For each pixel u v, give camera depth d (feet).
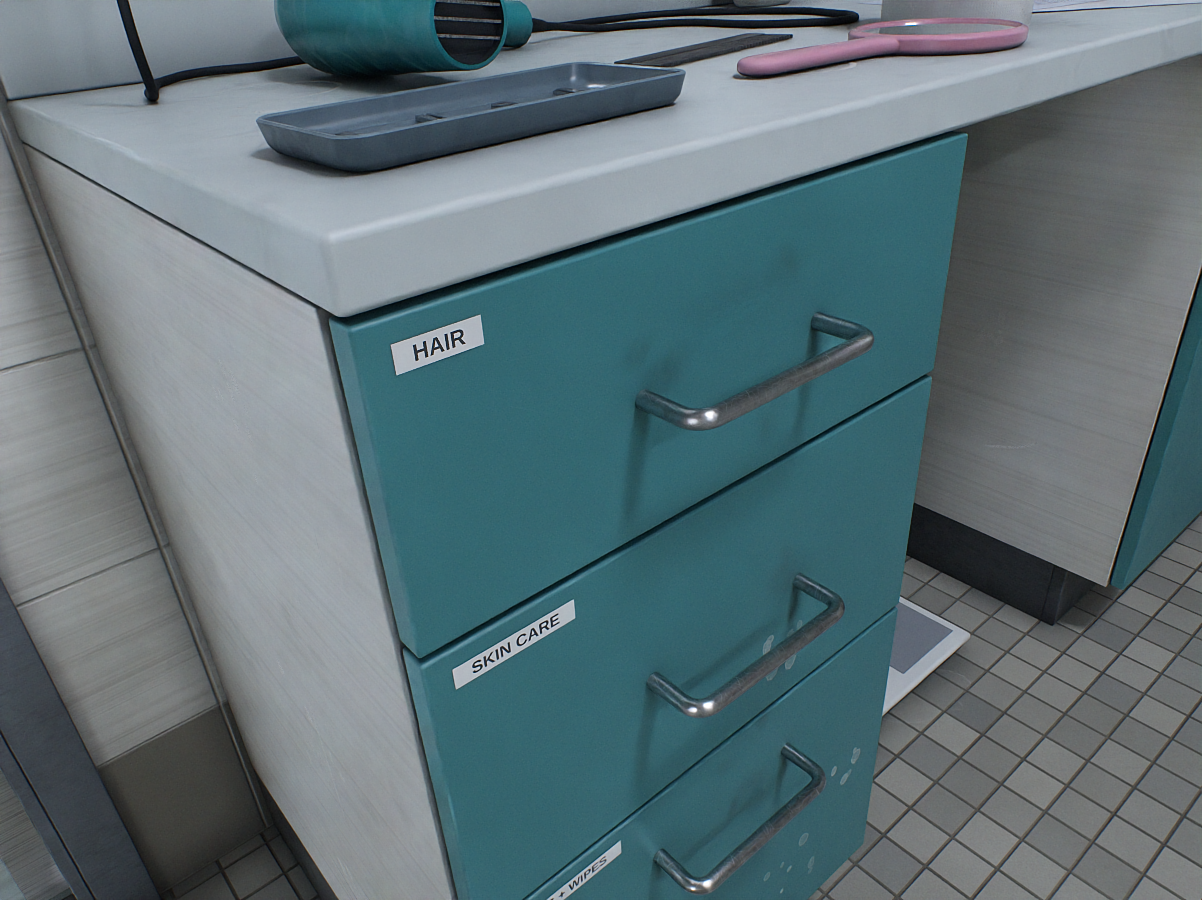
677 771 1.827
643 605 1.541
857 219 1.547
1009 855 3.128
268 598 1.858
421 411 1.092
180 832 3.137
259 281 1.139
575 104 1.341
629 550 1.463
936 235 1.740
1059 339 3.583
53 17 2.044
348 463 1.133
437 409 1.106
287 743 2.392
